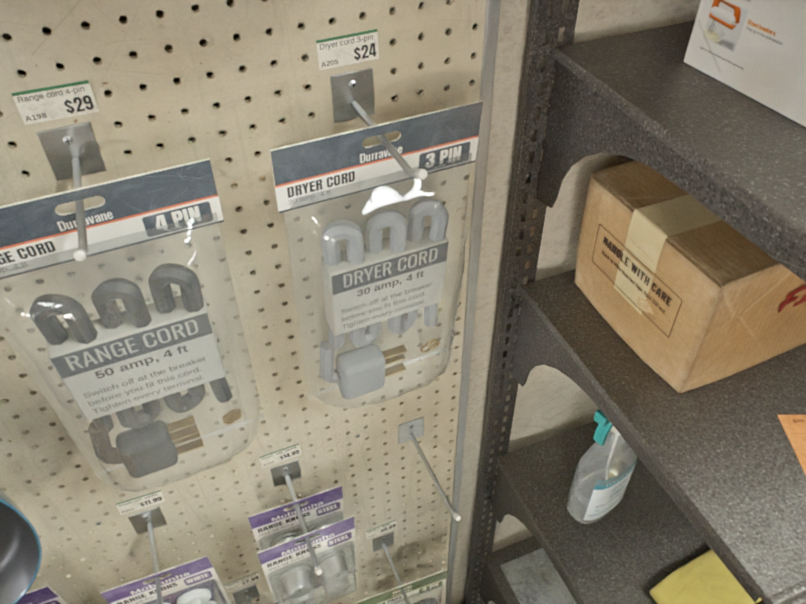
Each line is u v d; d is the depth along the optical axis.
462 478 1.154
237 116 0.565
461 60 0.610
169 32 0.504
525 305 0.862
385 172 0.576
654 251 0.678
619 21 0.679
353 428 0.903
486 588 1.388
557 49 0.639
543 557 1.330
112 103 0.521
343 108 0.595
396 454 0.982
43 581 0.863
